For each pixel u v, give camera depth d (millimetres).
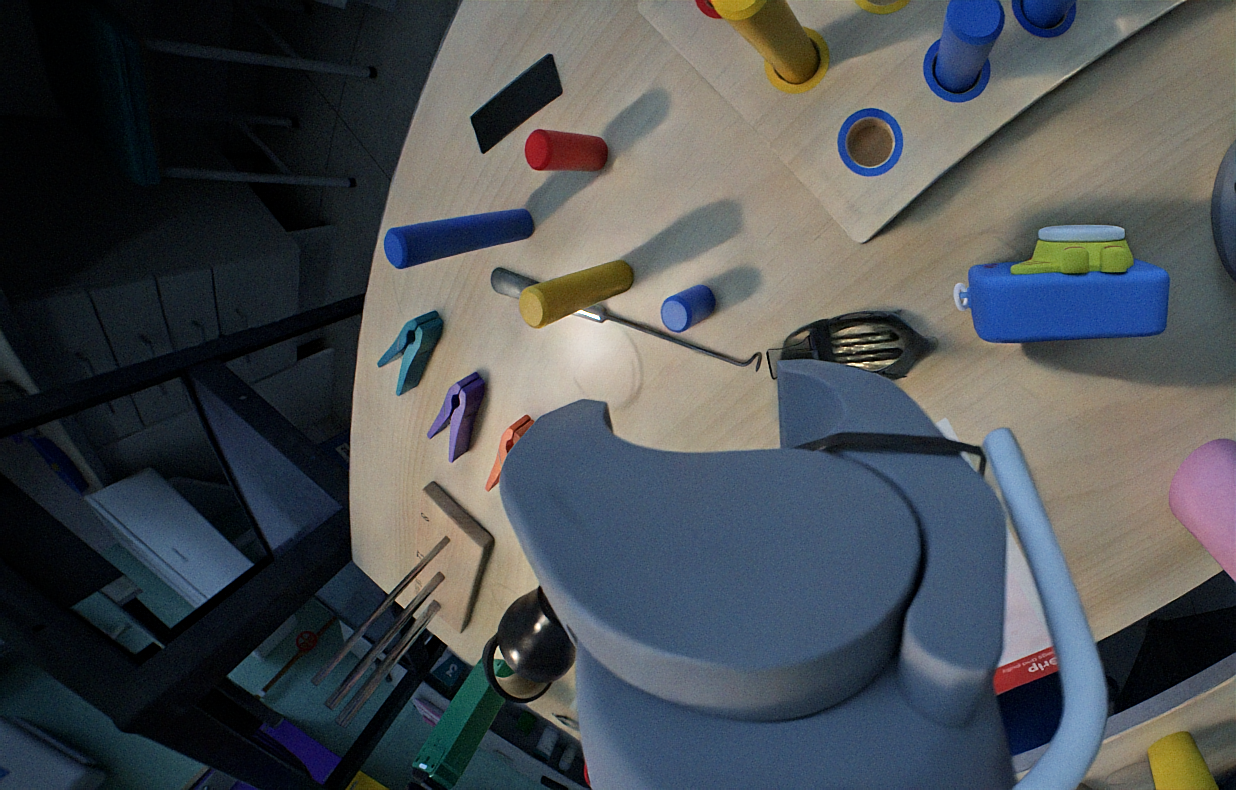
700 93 166
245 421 295
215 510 524
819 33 137
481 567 342
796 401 117
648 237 205
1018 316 175
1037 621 377
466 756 354
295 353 684
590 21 135
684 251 212
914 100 155
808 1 129
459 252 147
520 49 135
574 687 478
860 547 55
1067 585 59
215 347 272
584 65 148
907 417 87
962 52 111
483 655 372
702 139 179
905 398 95
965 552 56
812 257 218
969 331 242
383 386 236
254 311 490
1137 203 197
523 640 300
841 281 226
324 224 617
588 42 141
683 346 242
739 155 186
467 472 288
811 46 132
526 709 1196
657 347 242
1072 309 171
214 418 291
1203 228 201
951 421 273
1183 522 294
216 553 441
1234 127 167
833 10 132
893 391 98
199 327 357
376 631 608
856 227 187
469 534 308
